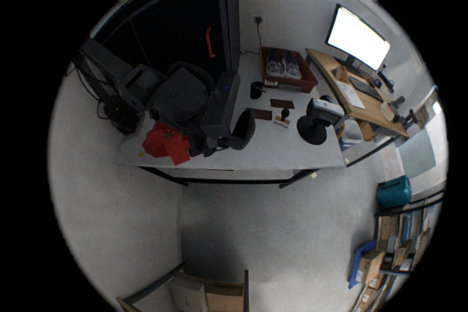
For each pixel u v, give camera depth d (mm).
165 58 246
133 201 476
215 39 225
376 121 348
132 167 499
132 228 413
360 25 174
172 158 346
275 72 479
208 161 368
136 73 126
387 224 673
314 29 416
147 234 524
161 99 123
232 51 301
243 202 1074
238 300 453
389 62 305
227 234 964
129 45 140
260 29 489
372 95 393
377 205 977
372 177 1130
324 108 287
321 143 384
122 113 343
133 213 455
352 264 724
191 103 149
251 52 649
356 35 258
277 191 1110
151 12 80
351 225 934
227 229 981
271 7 330
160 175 692
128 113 339
